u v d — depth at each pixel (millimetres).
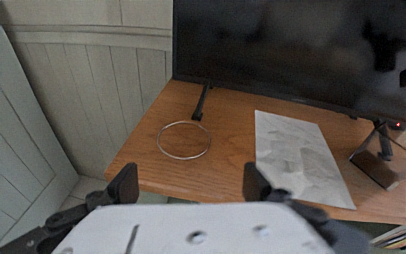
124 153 254
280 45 289
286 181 240
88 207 80
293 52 290
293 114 393
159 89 576
